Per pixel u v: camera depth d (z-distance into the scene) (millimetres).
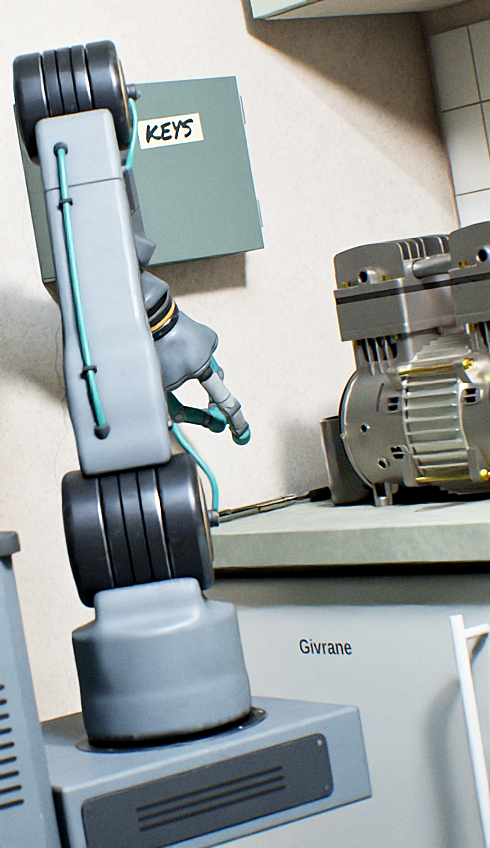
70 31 2464
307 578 2221
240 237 2476
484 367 2121
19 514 2370
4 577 1654
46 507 2391
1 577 1648
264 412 2581
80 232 1872
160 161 2419
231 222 2470
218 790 1740
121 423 1816
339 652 2186
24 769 1646
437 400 2157
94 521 1793
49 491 2395
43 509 2388
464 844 2077
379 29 2744
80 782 1688
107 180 1884
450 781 2081
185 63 2556
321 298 2648
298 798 1776
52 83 1909
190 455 1835
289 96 2646
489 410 2097
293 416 2606
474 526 1977
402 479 2237
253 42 2620
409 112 2761
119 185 1882
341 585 2171
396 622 2112
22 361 2389
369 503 2320
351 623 2165
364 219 2700
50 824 1666
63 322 1852
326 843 2244
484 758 2039
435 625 2069
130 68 2509
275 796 1765
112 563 1795
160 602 1793
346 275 2270
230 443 2547
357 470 2270
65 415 2416
